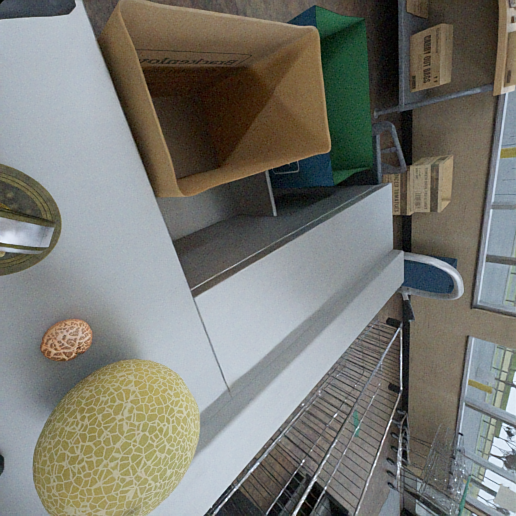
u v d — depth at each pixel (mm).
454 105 2399
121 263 314
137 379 255
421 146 2715
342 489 3253
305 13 501
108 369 266
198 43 372
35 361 272
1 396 258
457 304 3140
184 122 659
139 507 222
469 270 2894
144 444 223
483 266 2866
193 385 414
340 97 715
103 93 275
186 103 654
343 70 682
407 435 4404
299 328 583
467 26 2130
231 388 471
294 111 508
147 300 343
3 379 257
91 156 277
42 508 297
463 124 2412
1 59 221
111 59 290
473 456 4032
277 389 506
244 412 453
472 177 2531
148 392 248
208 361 426
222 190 767
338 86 707
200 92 663
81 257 285
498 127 2296
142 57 376
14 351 259
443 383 3741
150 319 349
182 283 373
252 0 1333
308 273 573
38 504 293
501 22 1583
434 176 2298
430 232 3012
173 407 254
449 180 2500
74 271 283
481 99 2260
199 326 404
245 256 495
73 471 205
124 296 322
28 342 266
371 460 3851
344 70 681
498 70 1687
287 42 452
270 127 564
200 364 417
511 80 1722
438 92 2438
